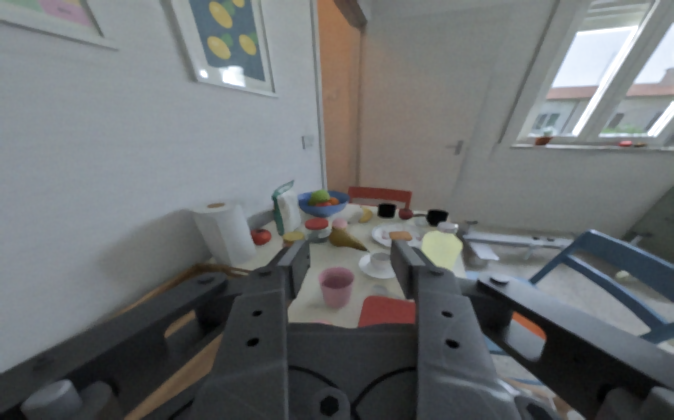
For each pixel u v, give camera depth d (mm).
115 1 362
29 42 294
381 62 1620
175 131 489
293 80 864
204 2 488
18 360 338
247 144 700
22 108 299
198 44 493
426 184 2061
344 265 593
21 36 288
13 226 310
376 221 872
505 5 1301
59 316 371
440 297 55
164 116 463
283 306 52
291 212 710
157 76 437
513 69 1524
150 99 434
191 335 68
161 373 55
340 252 655
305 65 923
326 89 1937
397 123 1827
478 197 2098
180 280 515
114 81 380
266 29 664
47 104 318
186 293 65
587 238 725
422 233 751
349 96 1857
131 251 453
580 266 731
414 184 2093
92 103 360
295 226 771
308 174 1142
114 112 387
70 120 341
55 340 373
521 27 1403
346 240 641
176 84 472
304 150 1054
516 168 1863
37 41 300
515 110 1647
